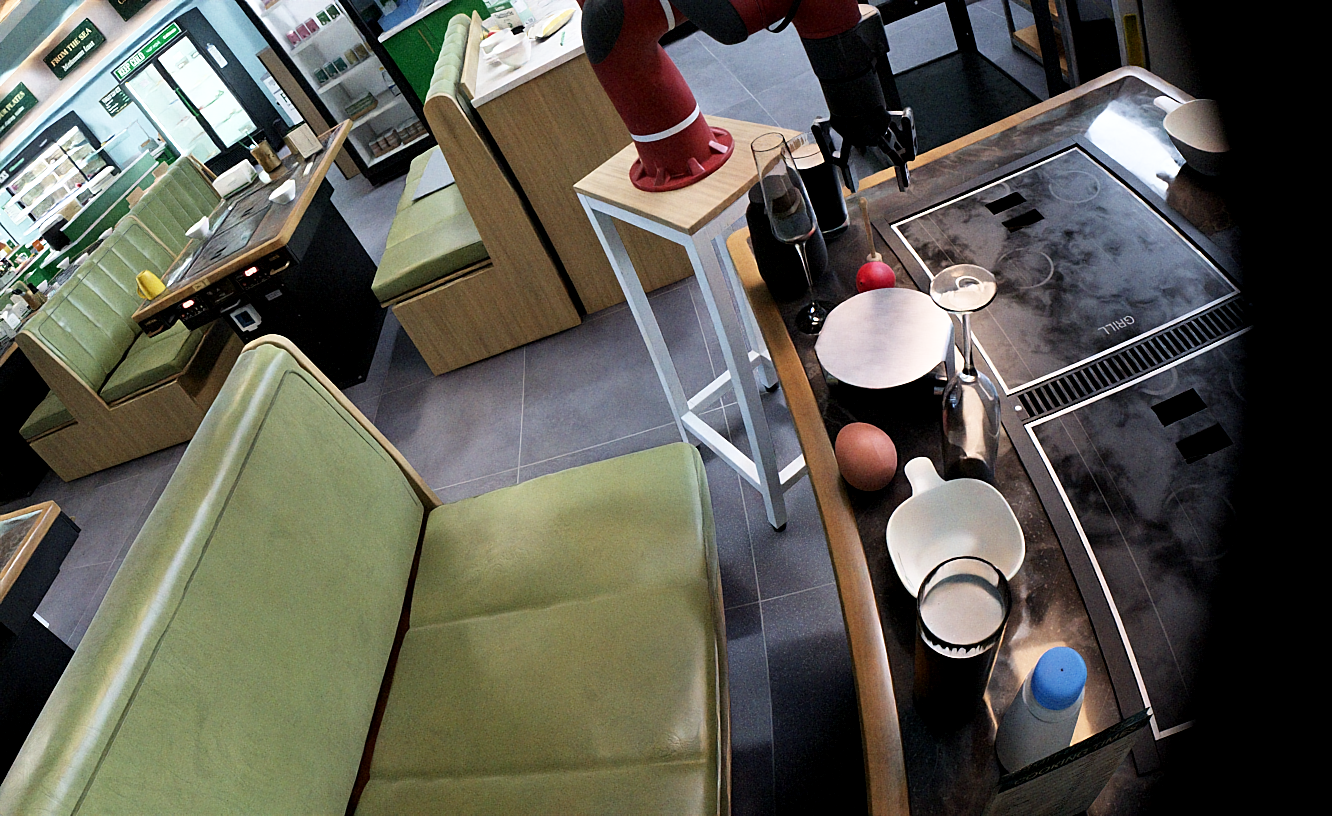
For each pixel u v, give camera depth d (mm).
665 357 1383
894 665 362
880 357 484
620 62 937
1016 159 508
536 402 2061
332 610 1093
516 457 1945
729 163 953
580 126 1826
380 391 2737
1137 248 314
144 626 882
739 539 1236
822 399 587
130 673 839
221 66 7981
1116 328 314
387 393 2691
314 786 929
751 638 1063
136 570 957
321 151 3080
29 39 9255
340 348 2945
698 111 977
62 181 9954
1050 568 288
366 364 2955
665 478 1034
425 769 945
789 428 1316
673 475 1026
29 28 9141
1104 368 316
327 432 1269
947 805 258
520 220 2040
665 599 881
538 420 1995
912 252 592
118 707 808
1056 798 166
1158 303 276
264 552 1057
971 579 283
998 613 253
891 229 635
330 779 958
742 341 997
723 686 738
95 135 9898
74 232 6563
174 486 1088
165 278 3102
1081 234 387
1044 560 296
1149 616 192
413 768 961
